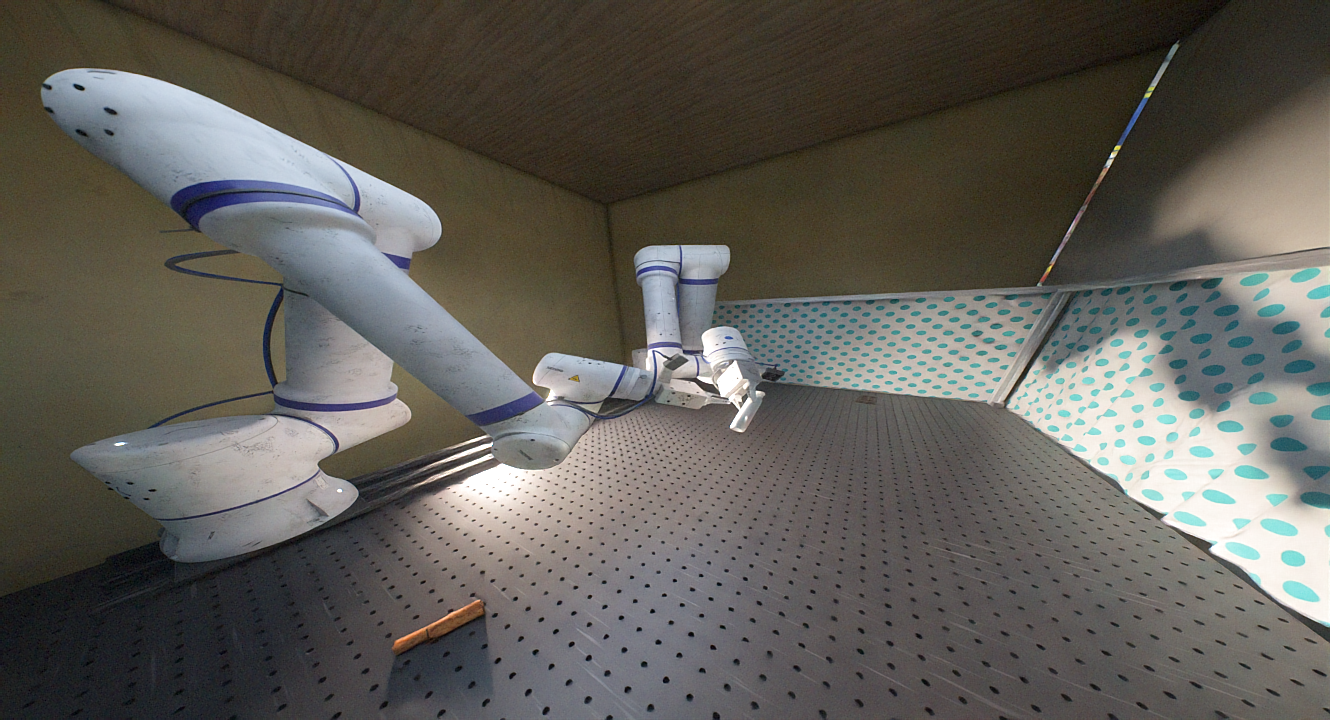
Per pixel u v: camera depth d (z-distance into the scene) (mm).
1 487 706
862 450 741
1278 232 495
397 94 959
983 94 1015
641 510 530
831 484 597
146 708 269
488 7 698
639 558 425
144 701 274
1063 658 293
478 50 809
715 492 579
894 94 1006
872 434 836
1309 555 336
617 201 1885
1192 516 445
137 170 238
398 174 1121
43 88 215
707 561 417
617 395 522
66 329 721
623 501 556
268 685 284
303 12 700
